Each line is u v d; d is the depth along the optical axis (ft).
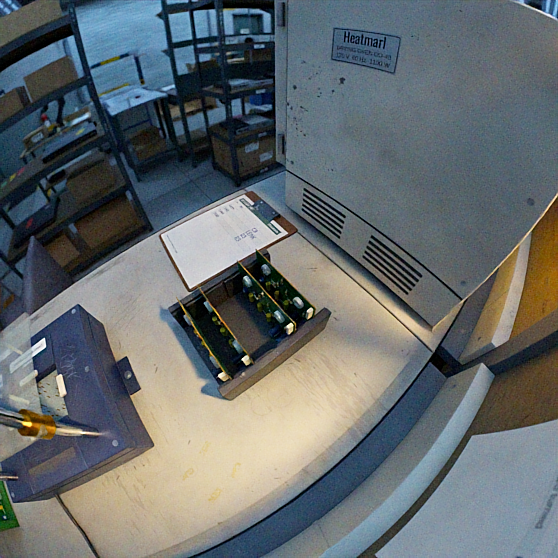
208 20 11.282
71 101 9.857
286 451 1.063
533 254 1.299
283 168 8.131
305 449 1.067
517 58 0.343
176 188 7.551
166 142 8.546
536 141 0.462
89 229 5.145
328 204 1.679
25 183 3.097
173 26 10.397
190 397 1.240
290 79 1.254
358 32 0.750
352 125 1.144
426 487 0.622
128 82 11.564
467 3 0.334
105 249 5.579
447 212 0.970
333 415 1.179
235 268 1.505
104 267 1.828
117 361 1.341
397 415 1.131
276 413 1.197
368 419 1.149
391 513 0.576
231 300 1.615
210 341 1.436
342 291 1.680
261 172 7.692
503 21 0.287
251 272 1.585
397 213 1.237
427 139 0.860
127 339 1.443
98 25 7.348
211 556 0.637
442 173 0.891
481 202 0.794
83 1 5.464
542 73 0.300
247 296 1.634
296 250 1.914
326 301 1.634
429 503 0.512
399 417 1.122
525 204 0.616
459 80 0.582
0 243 6.447
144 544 0.629
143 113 9.838
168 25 4.175
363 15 0.667
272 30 5.995
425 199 1.041
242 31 13.857
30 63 6.110
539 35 0.217
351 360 1.376
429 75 0.666
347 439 1.088
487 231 0.828
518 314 1.054
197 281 1.724
